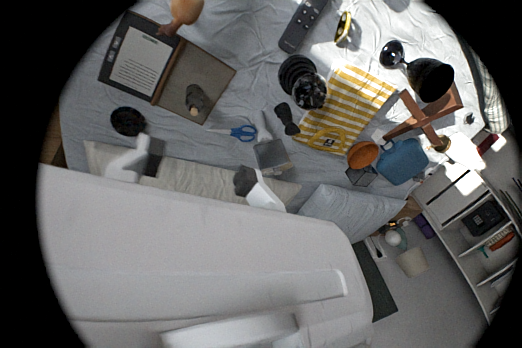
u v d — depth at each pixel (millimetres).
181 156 613
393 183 987
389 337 1175
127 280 61
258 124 541
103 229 63
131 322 55
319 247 127
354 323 104
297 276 105
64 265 50
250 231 102
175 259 73
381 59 521
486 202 1690
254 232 103
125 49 358
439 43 515
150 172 116
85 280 54
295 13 395
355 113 605
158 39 366
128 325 52
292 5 390
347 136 670
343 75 503
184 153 608
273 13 395
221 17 378
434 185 2024
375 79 527
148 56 384
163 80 430
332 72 514
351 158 795
